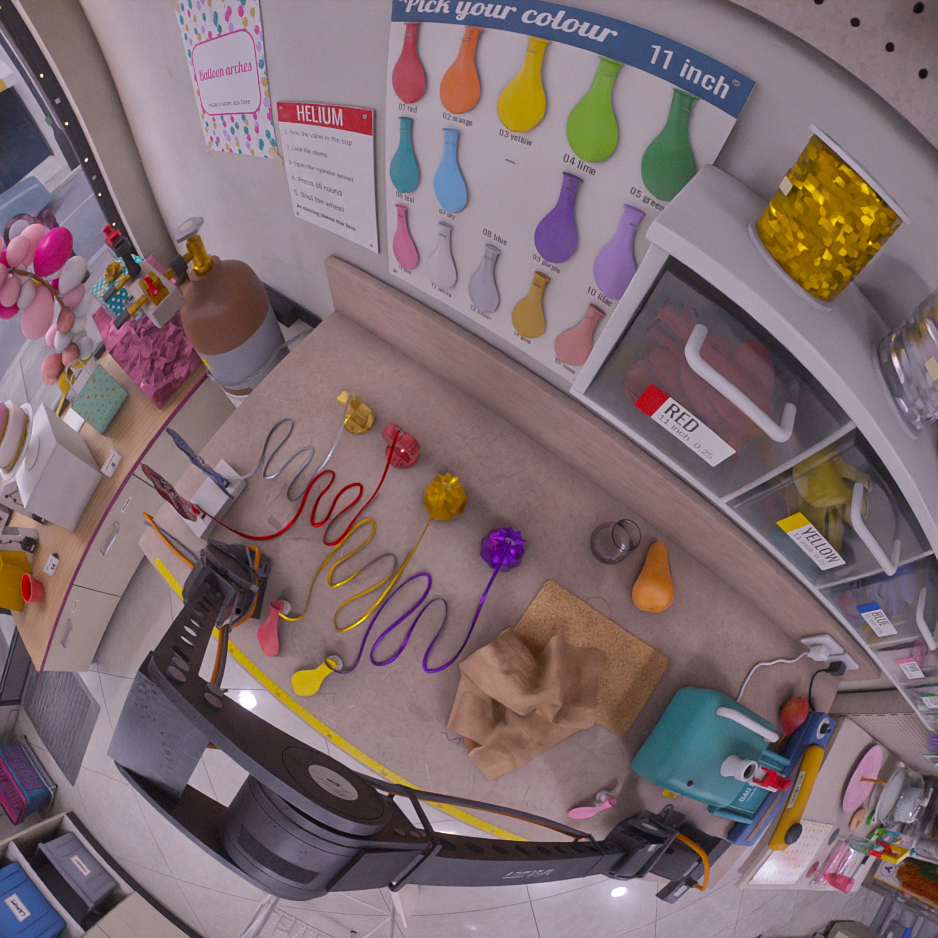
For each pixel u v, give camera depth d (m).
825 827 0.503
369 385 0.725
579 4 0.135
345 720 0.550
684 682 0.622
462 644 0.611
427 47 0.224
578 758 0.567
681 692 0.580
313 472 0.665
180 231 0.506
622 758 0.571
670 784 0.451
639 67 0.171
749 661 0.643
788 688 0.630
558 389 0.609
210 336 0.701
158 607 1.310
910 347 0.134
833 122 0.109
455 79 0.253
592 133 0.252
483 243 0.446
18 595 0.722
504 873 0.190
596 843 0.270
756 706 0.614
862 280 0.198
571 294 0.437
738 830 0.490
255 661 0.557
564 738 0.571
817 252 0.144
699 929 0.927
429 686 0.584
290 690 0.552
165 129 0.476
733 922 0.918
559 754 0.567
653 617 0.654
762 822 0.479
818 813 0.529
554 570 0.662
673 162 0.235
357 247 0.595
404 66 0.251
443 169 0.369
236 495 0.628
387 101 0.309
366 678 0.576
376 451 0.689
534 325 0.509
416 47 0.227
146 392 1.005
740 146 0.190
